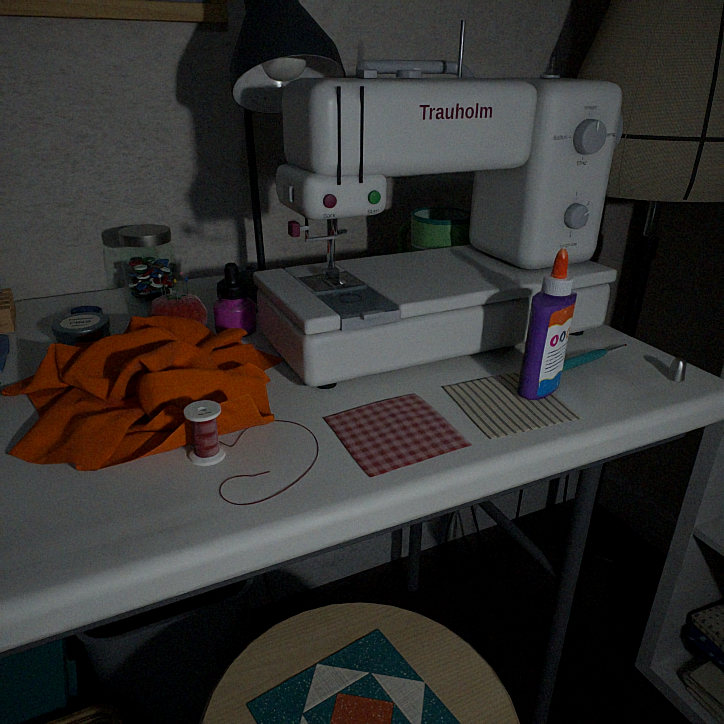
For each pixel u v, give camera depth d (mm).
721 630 1078
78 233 893
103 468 516
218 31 868
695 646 1211
